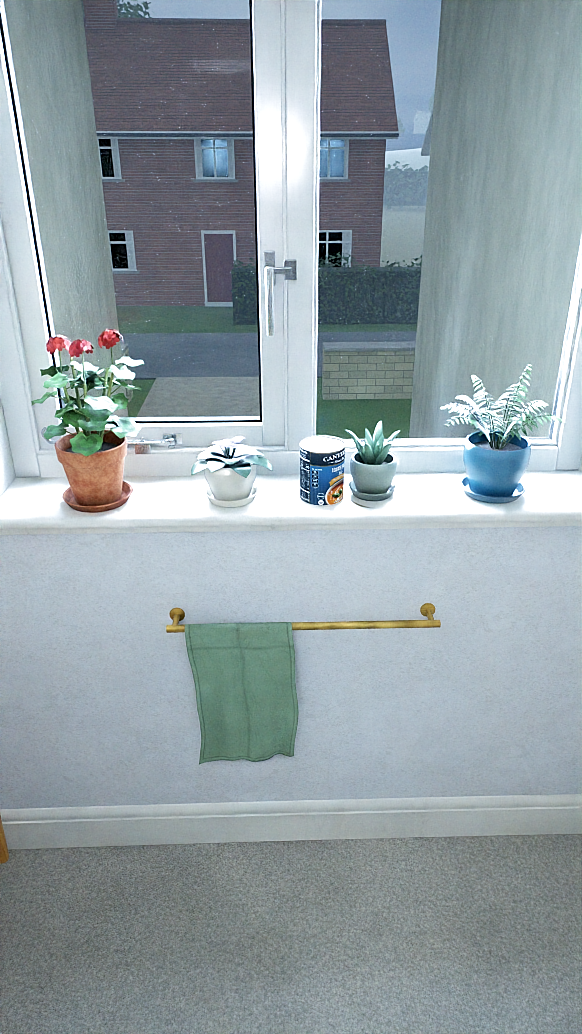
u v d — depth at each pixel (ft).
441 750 5.580
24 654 5.057
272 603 4.937
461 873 5.637
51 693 5.215
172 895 5.472
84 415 4.405
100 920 5.299
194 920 5.296
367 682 5.265
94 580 4.811
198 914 5.337
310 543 4.739
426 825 5.867
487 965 5.008
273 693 5.029
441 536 4.748
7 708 5.262
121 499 4.690
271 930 5.227
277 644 4.835
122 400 4.498
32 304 4.595
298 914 5.335
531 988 4.874
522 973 4.961
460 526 4.673
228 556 4.763
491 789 5.780
